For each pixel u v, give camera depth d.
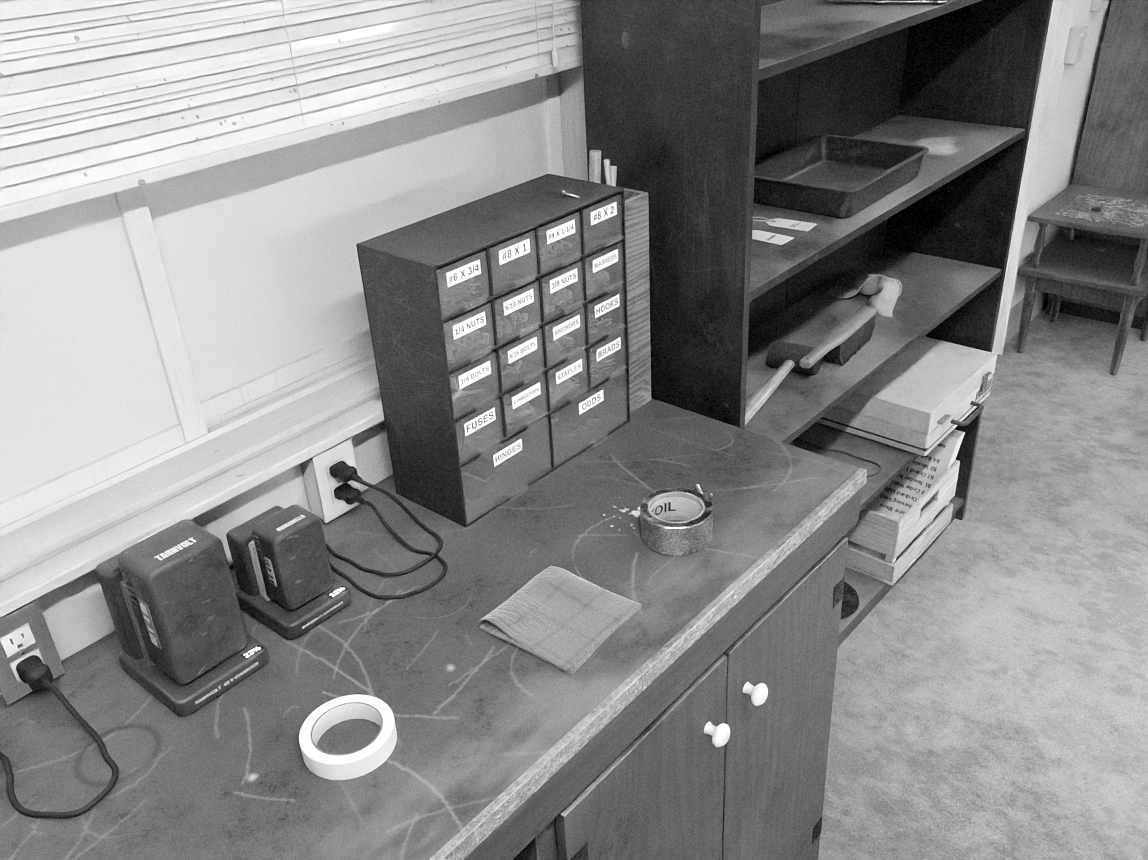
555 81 1.871
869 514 2.646
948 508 2.876
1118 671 2.499
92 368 1.341
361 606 1.402
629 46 1.650
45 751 1.205
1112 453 3.334
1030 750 2.302
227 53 1.299
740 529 1.513
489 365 1.486
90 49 1.175
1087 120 3.904
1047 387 3.734
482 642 1.327
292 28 1.358
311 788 1.136
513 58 1.663
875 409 2.590
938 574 2.845
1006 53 2.460
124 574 1.200
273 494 1.523
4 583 1.244
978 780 2.237
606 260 1.623
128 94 1.219
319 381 1.637
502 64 1.656
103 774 1.170
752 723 1.587
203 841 1.084
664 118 1.662
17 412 1.285
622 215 1.624
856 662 2.563
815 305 2.533
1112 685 2.460
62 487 1.349
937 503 2.782
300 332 1.612
